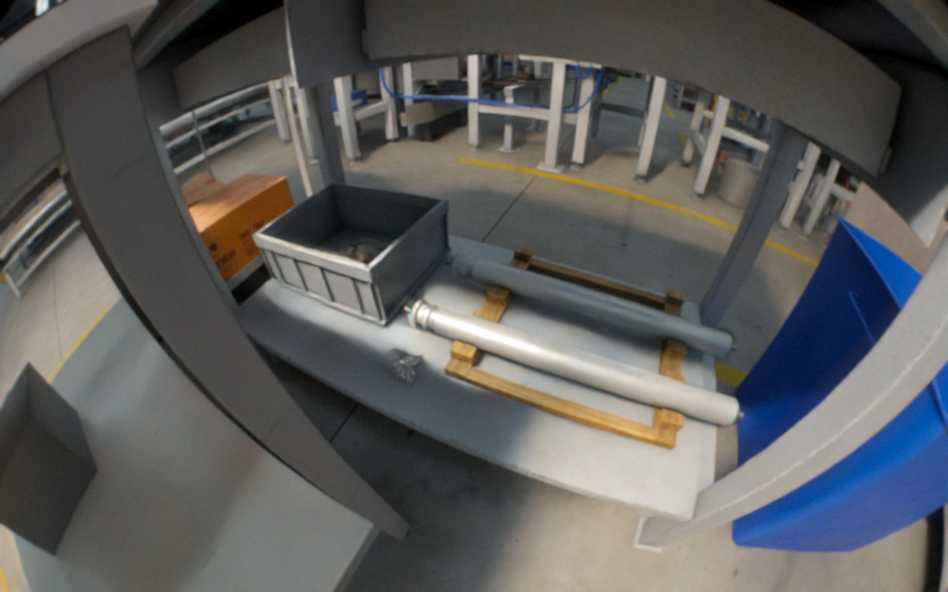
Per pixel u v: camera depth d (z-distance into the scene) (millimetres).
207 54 278
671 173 1939
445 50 214
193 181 1085
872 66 68
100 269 1268
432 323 588
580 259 1189
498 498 620
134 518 300
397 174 1759
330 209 835
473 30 196
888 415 128
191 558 291
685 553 497
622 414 512
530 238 1281
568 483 436
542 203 1497
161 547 284
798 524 331
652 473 435
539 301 702
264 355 799
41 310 988
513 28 185
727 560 462
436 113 2059
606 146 2241
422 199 732
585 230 1335
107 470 341
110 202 70
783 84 126
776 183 416
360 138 2358
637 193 1642
